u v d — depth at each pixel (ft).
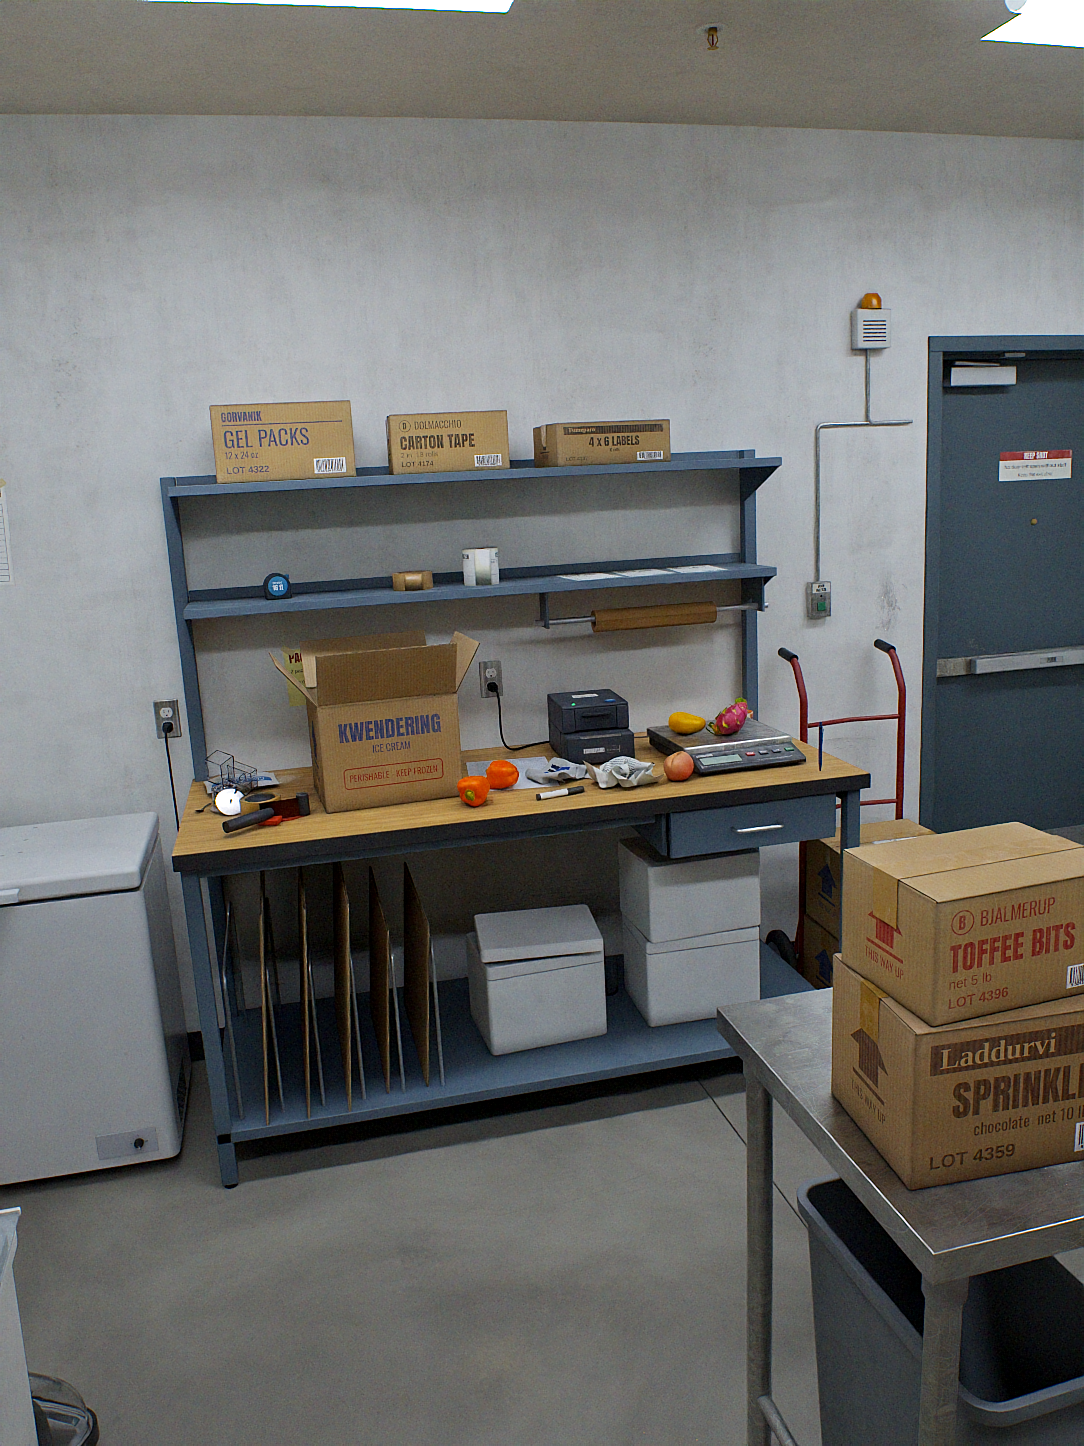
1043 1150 4.165
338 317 10.303
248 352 10.178
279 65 8.668
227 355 10.140
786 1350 7.202
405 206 10.247
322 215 10.094
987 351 11.962
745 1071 5.550
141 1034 9.187
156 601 10.418
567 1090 10.502
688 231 10.911
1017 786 13.708
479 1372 7.156
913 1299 6.091
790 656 11.631
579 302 10.799
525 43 8.504
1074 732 13.755
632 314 10.944
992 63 9.329
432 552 10.942
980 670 13.005
